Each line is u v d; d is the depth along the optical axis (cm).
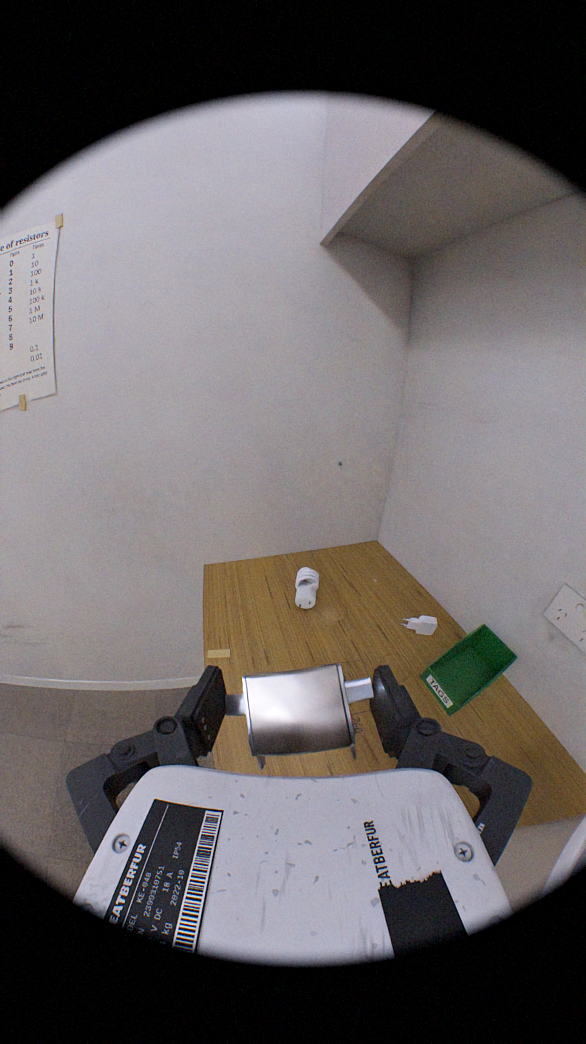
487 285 23.7
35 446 32.9
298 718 9.1
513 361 26.6
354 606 53.9
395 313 44.2
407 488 63.0
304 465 59.5
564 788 11.3
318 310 40.4
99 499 45.6
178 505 53.9
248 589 57.1
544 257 12.0
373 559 70.7
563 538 24.9
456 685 34.1
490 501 38.8
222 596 54.3
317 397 51.6
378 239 30.0
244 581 59.6
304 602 50.8
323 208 24.2
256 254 29.7
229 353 40.8
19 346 20.5
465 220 16.8
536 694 26.2
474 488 42.2
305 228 27.8
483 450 38.4
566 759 15.1
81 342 27.5
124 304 27.2
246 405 47.8
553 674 24.0
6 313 15.0
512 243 14.7
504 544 36.5
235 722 29.4
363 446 61.8
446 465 48.6
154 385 38.9
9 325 16.8
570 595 23.0
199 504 55.7
